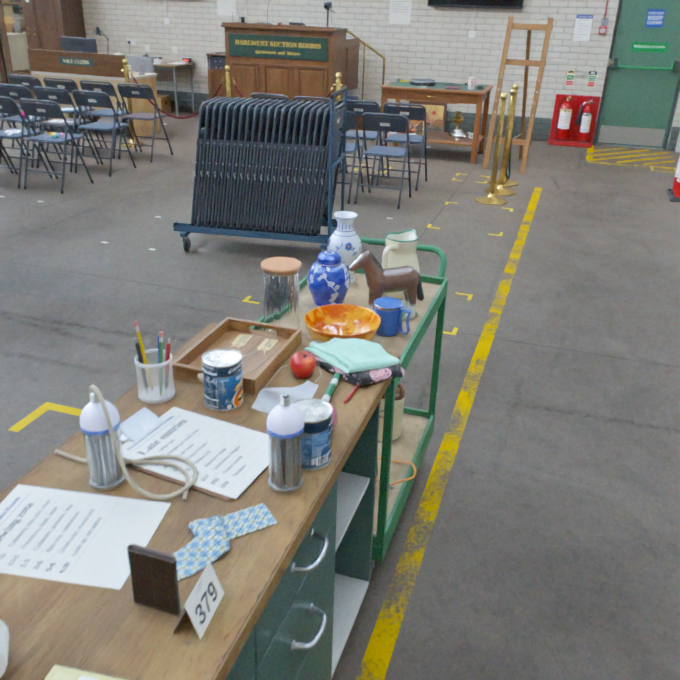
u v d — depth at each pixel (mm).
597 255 5471
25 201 6414
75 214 6094
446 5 9478
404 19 9779
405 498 2517
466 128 10101
